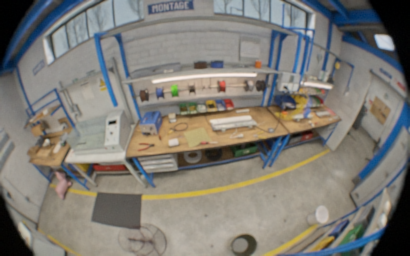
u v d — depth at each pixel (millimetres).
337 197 1179
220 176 1956
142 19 934
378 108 1480
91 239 902
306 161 1976
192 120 1649
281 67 1553
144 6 850
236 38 1257
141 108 1581
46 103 1089
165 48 1232
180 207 1563
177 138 1392
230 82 1639
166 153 1249
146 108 1589
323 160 1902
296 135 2246
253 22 765
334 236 450
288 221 1207
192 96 1691
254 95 1731
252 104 1829
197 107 1723
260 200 1562
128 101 1557
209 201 1632
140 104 1623
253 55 1382
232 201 1607
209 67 1303
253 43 1276
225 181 1879
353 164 1548
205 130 1485
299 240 919
